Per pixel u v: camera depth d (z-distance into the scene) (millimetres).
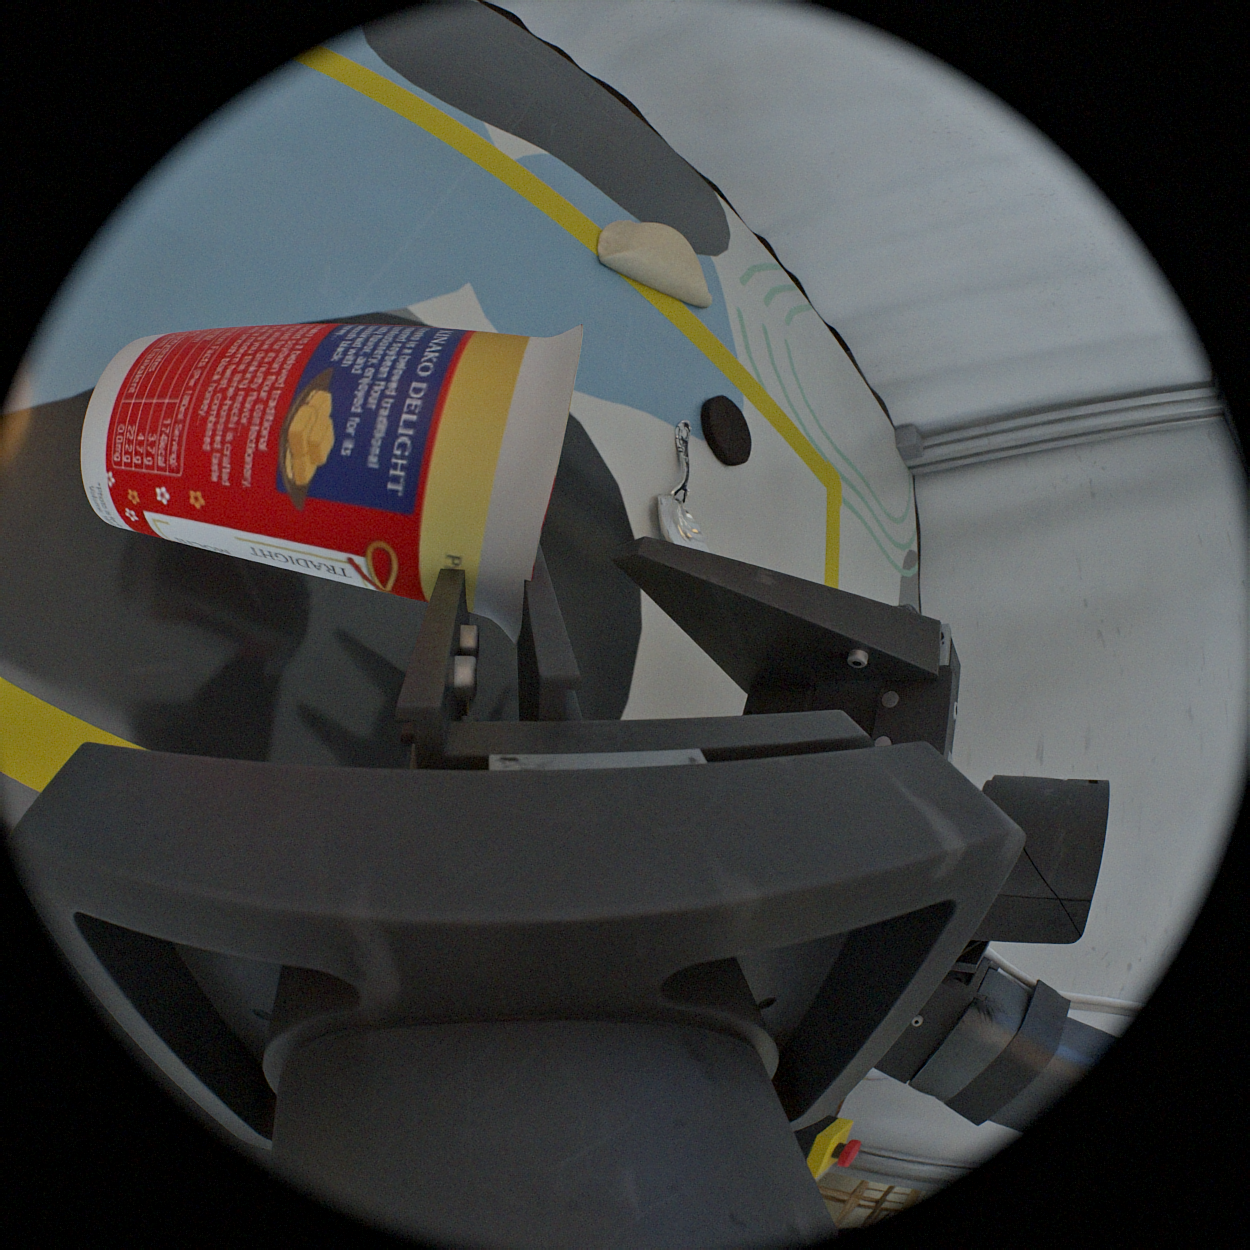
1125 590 564
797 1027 73
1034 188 359
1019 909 165
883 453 750
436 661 67
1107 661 554
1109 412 582
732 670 200
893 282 571
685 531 382
